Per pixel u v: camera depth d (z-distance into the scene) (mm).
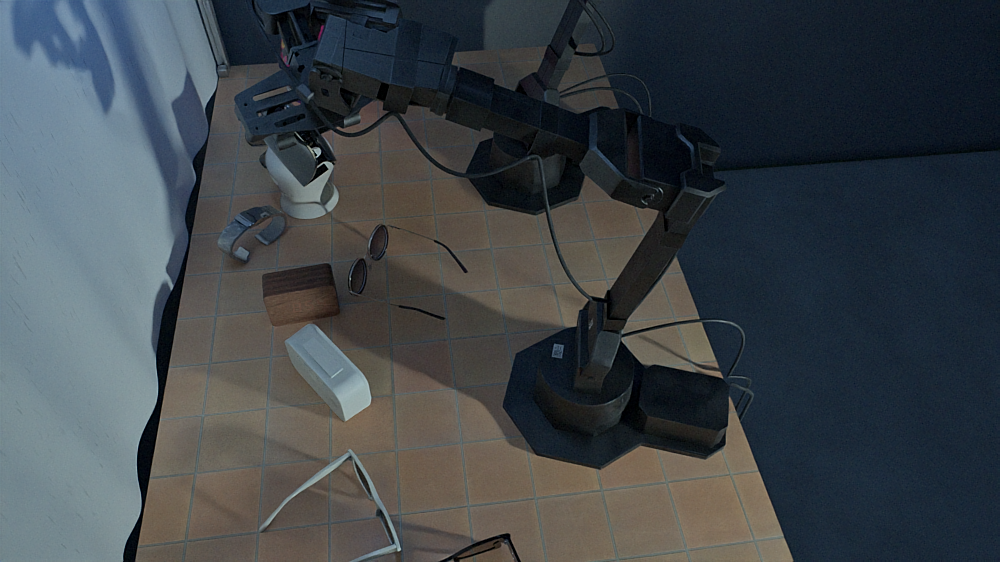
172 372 1050
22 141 746
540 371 971
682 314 1131
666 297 1151
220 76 1491
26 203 727
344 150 1359
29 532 678
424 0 1857
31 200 739
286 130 717
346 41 624
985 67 2252
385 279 1165
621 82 2125
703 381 991
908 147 2475
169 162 1187
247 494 937
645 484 954
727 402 971
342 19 630
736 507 936
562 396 941
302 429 996
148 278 1067
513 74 1518
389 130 1398
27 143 756
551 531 913
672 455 981
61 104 838
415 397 1030
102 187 932
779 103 2259
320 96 669
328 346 992
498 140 1258
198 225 1233
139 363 973
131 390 950
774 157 2432
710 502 940
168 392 1029
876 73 2217
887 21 2079
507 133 667
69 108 854
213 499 932
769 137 2361
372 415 1011
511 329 1107
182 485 943
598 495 943
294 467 961
